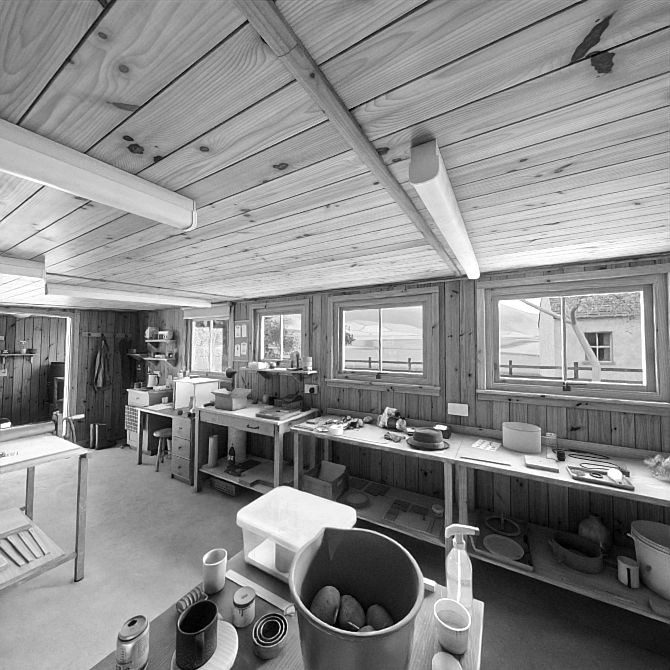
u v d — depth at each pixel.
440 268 2.061
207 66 0.484
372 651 0.527
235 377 3.384
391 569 0.753
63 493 2.975
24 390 5.431
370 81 0.519
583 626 1.586
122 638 0.668
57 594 1.768
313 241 1.405
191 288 2.689
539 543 1.821
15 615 1.629
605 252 1.718
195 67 0.485
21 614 1.635
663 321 1.768
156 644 0.760
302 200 0.973
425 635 0.788
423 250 1.597
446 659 0.702
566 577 1.552
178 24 0.418
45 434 2.152
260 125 0.622
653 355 1.805
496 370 2.239
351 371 2.882
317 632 0.552
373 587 0.776
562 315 2.046
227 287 2.676
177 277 2.183
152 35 0.432
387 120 0.615
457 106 0.581
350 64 0.485
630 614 1.660
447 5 0.401
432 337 2.433
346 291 2.879
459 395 2.322
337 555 0.796
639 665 1.392
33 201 0.942
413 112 0.594
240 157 0.732
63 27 0.418
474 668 0.708
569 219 1.191
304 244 1.449
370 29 0.430
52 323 5.782
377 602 0.764
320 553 0.775
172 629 0.800
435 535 1.874
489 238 1.415
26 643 1.476
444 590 0.935
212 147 0.691
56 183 0.670
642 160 0.781
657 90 0.551
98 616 1.626
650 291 1.822
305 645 0.585
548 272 2.053
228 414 2.757
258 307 3.484
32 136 0.624
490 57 0.478
